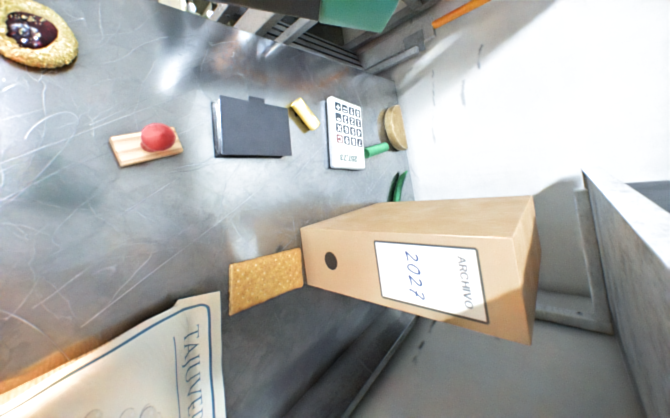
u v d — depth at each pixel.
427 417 0.367
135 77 0.291
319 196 0.486
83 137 0.252
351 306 0.512
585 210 0.457
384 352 0.462
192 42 0.345
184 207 0.311
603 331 0.457
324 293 0.463
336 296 0.485
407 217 0.392
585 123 0.540
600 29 0.512
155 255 0.283
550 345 0.454
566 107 0.557
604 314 0.454
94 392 0.210
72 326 0.230
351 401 0.377
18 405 0.183
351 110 0.571
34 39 0.224
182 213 0.308
